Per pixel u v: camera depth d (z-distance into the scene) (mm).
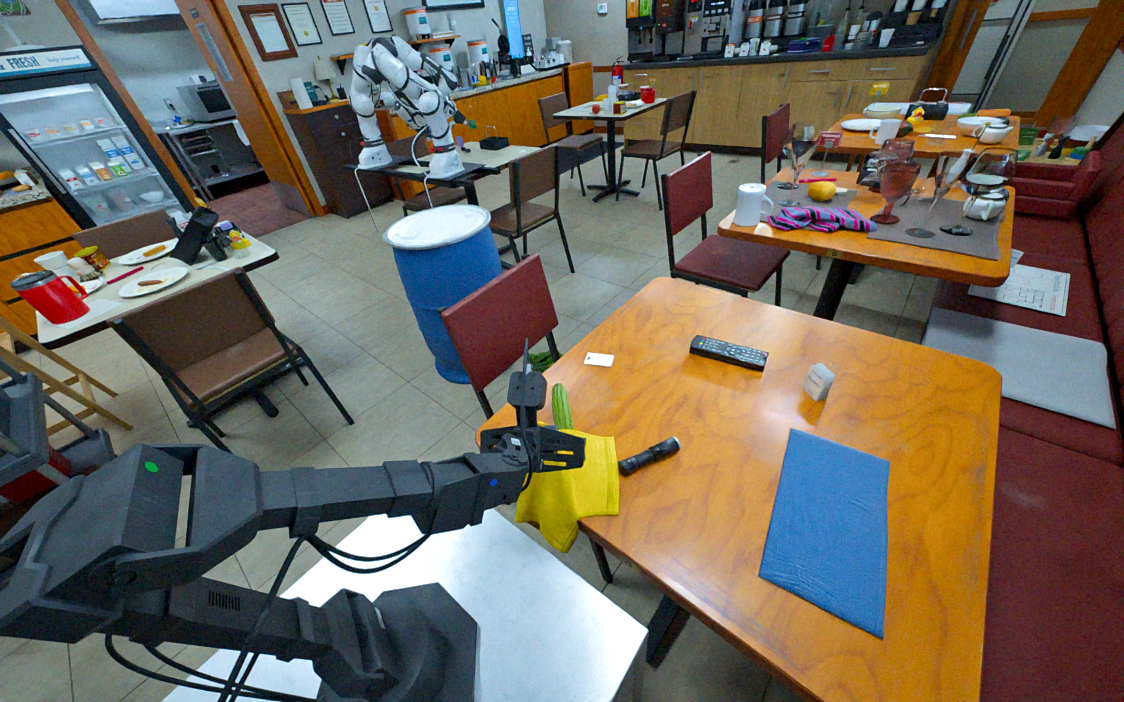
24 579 216
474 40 4775
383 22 4267
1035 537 818
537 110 5248
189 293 1300
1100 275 1420
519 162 2146
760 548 581
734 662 1070
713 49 4265
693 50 4416
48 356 2044
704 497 650
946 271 1076
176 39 5201
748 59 3956
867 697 448
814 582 537
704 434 745
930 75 3669
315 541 313
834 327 938
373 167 2576
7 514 1476
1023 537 820
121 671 1211
